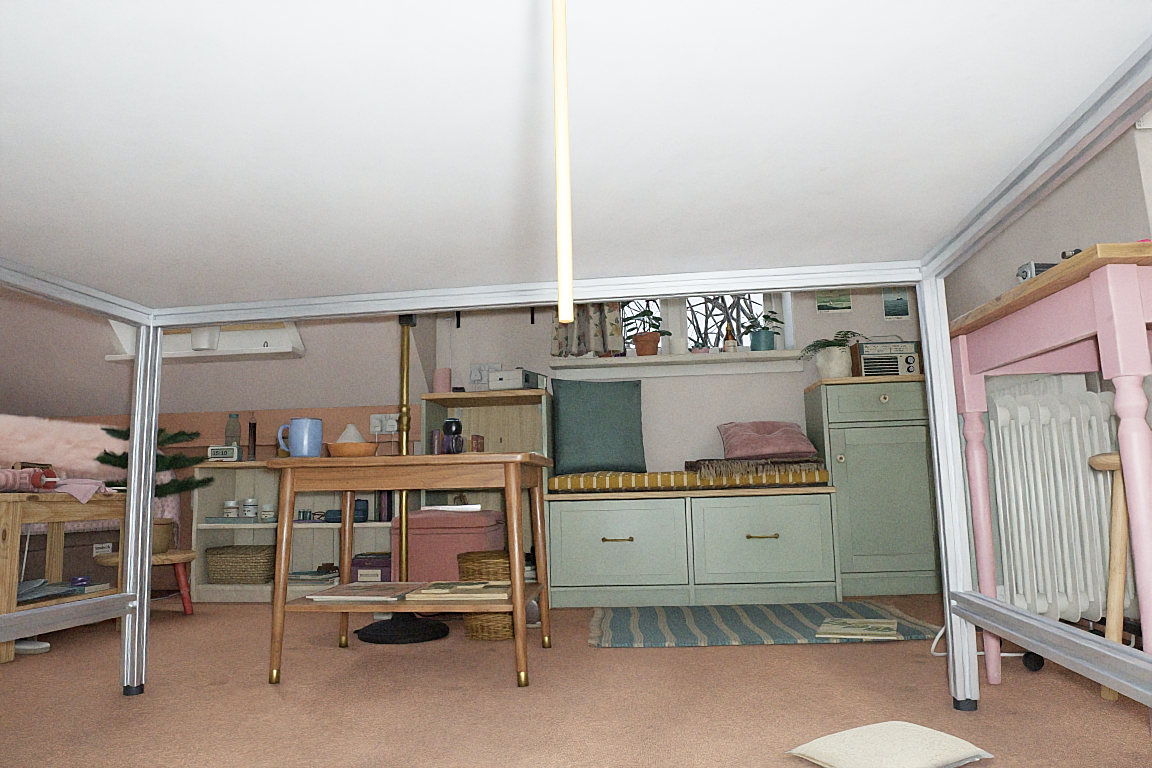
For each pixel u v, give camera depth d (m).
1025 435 1.739
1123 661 0.794
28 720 1.354
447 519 2.412
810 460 2.665
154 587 3.334
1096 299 1.085
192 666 1.824
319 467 1.736
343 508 2.090
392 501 3.044
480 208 1.136
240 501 3.270
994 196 1.090
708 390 3.211
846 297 3.171
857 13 0.672
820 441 2.876
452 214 1.157
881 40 0.715
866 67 0.764
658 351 3.510
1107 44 0.716
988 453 1.674
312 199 1.078
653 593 2.667
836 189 1.091
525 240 1.289
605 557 2.680
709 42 0.717
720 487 2.712
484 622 2.125
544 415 2.929
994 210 1.094
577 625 2.330
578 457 3.023
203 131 0.860
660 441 3.200
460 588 1.897
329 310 1.607
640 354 3.336
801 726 1.286
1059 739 1.144
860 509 2.762
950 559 1.362
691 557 2.653
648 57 0.741
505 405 3.265
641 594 2.671
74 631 2.285
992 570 1.508
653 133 0.906
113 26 0.653
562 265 0.305
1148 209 1.680
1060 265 1.123
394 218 1.166
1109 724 1.195
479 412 3.288
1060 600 1.660
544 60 0.742
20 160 0.907
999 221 1.136
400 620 2.191
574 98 0.819
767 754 1.157
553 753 1.193
